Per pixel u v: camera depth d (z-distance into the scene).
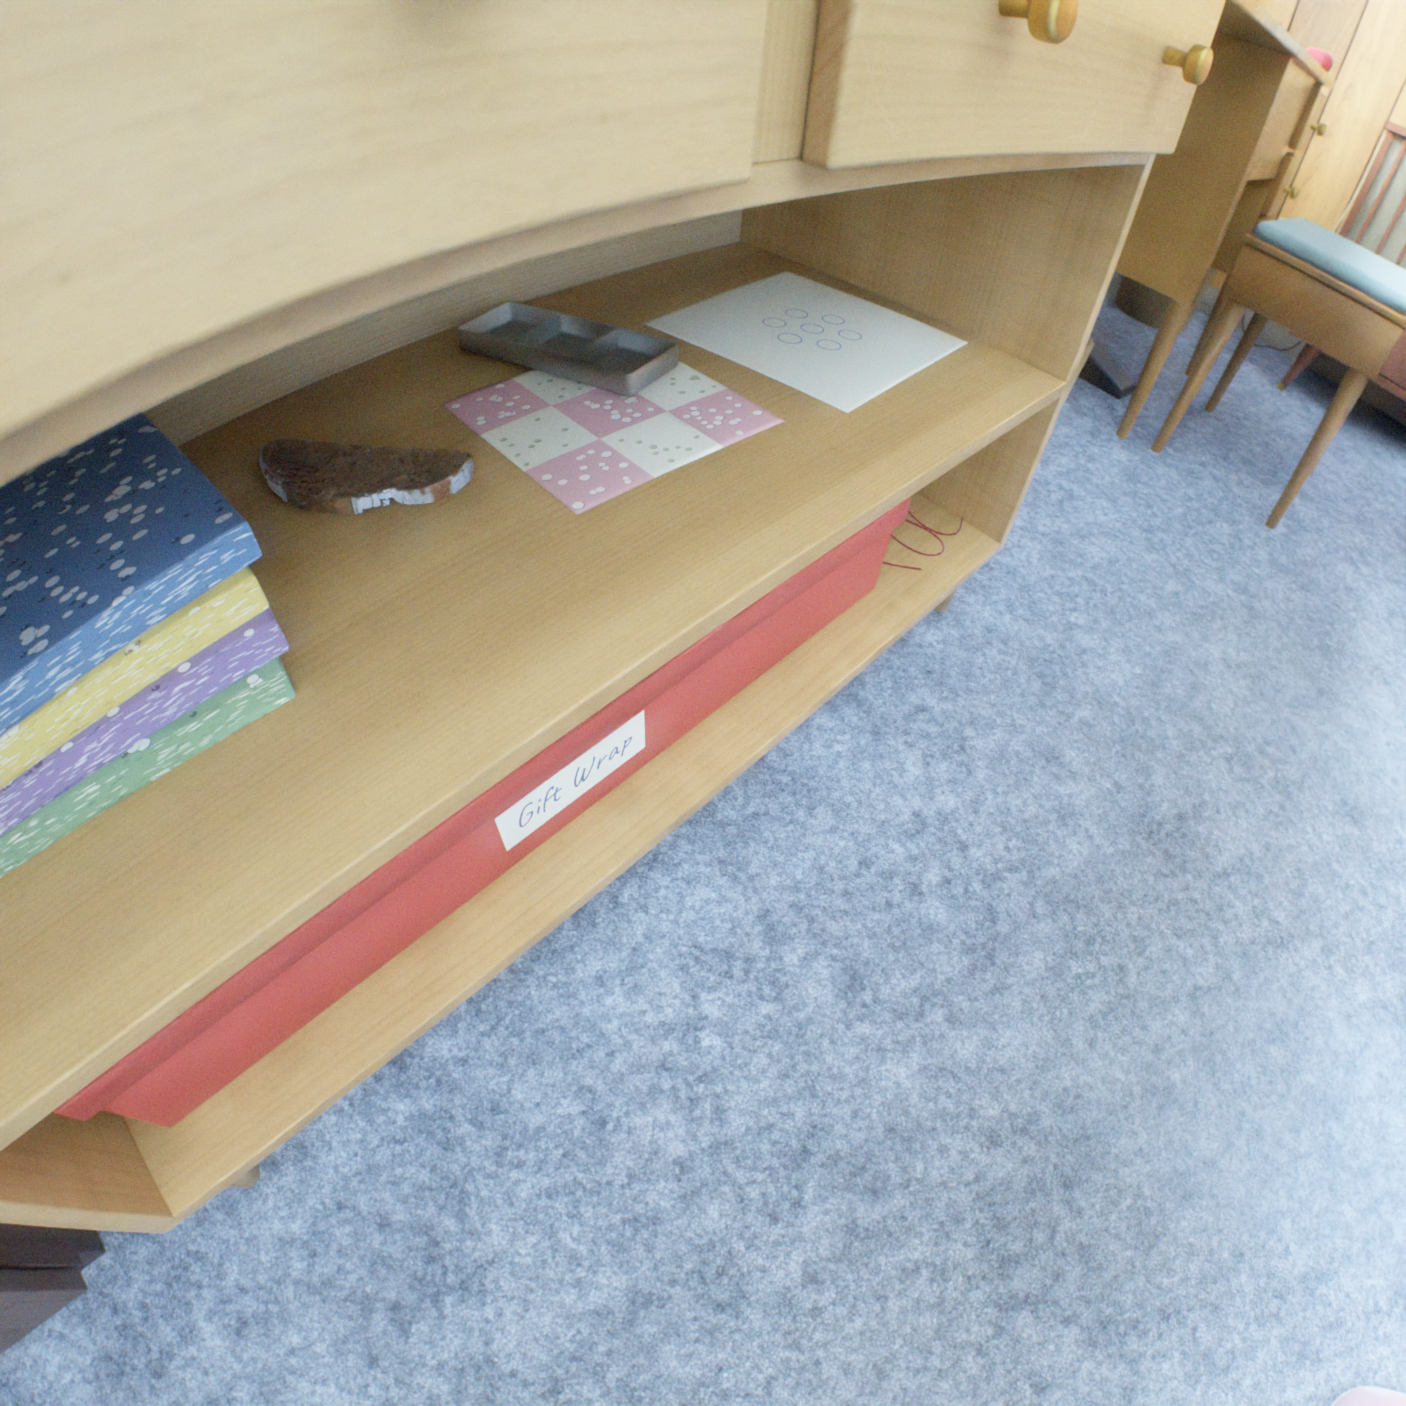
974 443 0.579
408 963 0.504
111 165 0.098
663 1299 0.472
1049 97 0.304
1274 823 0.771
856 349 0.664
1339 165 1.403
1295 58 0.709
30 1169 0.275
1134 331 1.702
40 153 0.087
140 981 0.271
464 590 0.430
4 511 0.323
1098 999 0.638
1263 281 0.951
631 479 0.506
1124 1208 0.516
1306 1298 0.450
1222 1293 0.462
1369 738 0.867
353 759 0.353
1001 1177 0.537
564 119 0.162
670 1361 0.442
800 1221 0.515
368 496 0.459
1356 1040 0.601
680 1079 0.583
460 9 0.124
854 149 0.242
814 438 0.555
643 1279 0.481
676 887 0.694
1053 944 0.673
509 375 0.595
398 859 0.427
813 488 0.513
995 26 0.242
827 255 0.780
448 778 0.351
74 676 0.281
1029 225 0.599
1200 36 0.376
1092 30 0.288
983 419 0.600
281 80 0.110
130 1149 0.383
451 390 0.577
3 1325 0.300
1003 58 0.260
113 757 0.312
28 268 0.098
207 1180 0.389
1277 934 0.680
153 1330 0.399
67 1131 0.331
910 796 0.771
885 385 0.621
